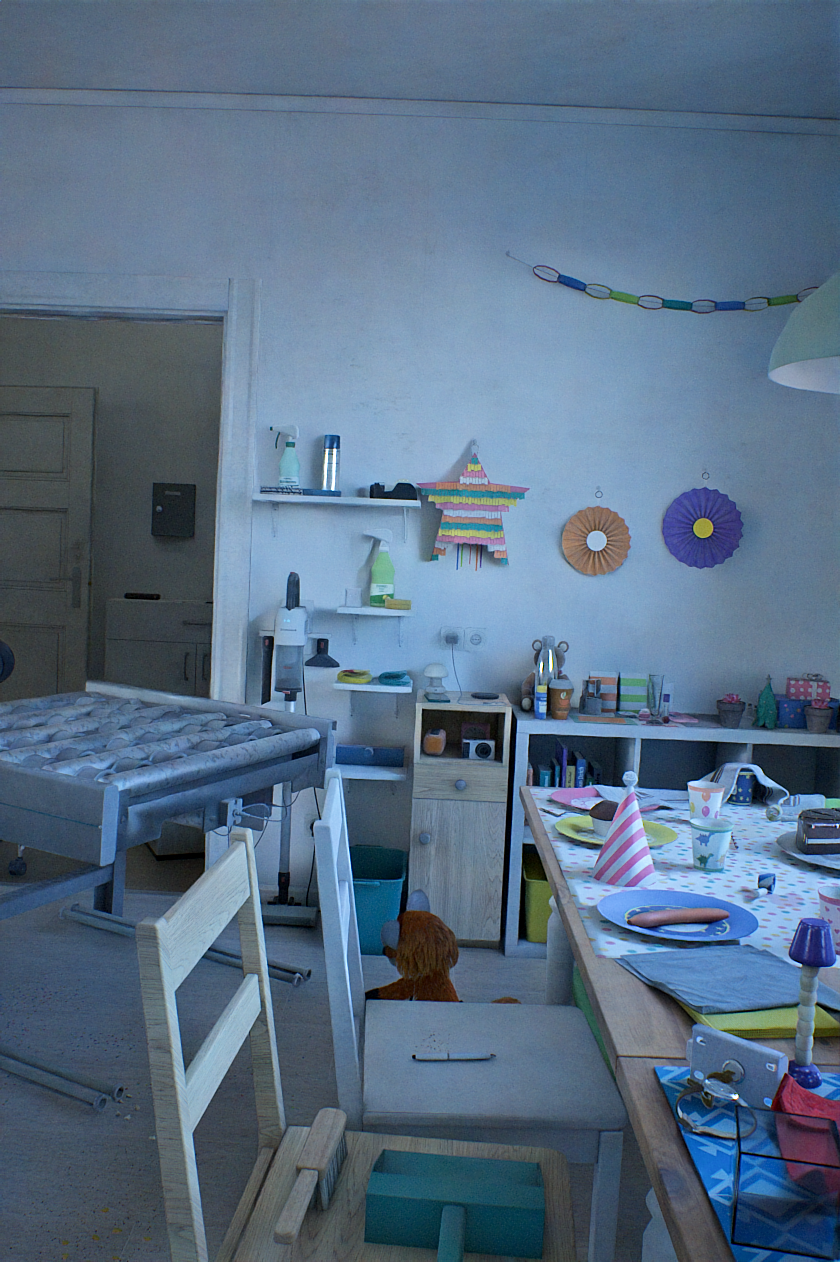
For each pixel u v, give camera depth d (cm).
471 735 370.5
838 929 149.5
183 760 261.9
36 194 377.6
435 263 376.6
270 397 380.7
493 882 351.2
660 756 386.4
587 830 214.0
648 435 379.1
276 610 385.6
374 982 327.0
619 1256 201.1
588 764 379.0
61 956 335.0
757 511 380.1
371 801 389.4
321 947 353.9
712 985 134.4
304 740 309.2
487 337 378.0
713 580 381.9
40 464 583.8
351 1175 144.0
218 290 377.3
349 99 370.1
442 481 381.5
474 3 302.0
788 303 374.5
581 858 194.3
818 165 371.9
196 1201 115.9
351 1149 150.4
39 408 581.2
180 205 377.0
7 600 589.9
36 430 582.9
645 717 358.0
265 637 381.5
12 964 326.6
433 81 354.5
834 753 366.7
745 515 380.3
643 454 379.6
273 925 372.4
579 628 383.9
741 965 143.9
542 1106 164.8
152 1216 206.8
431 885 351.7
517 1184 143.2
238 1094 255.7
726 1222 86.9
